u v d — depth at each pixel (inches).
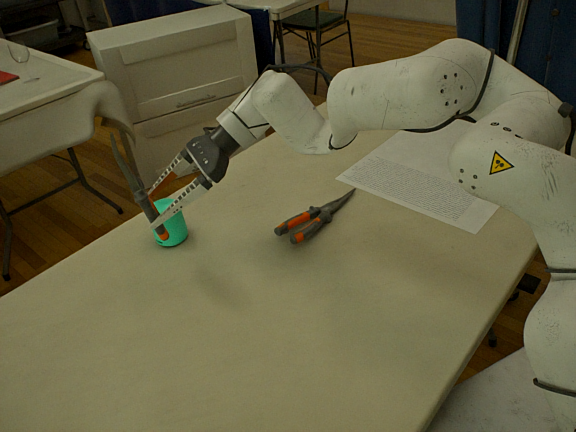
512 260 34.08
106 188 101.88
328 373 27.92
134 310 33.27
